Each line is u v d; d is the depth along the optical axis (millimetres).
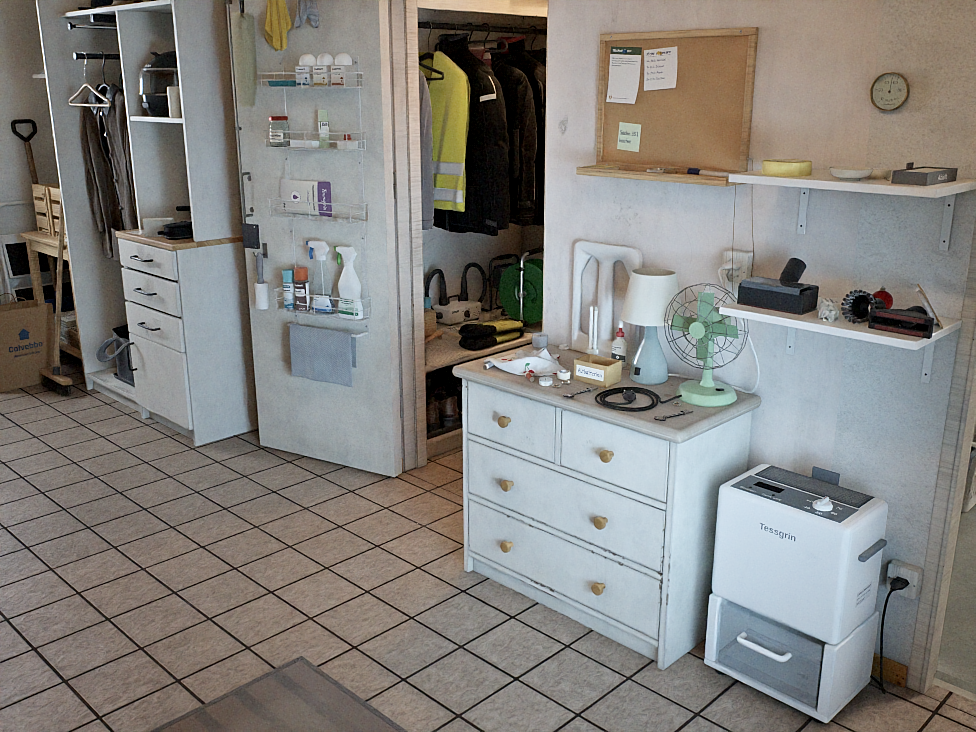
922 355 2166
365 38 3176
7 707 2291
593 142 2704
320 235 3489
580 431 2463
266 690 2346
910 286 2153
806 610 2167
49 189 4721
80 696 2334
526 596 2781
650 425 2269
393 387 3513
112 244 4272
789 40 2234
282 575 2906
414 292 3510
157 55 3833
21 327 4655
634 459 2353
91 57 4075
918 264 2130
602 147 2672
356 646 2541
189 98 3618
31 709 2283
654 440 2296
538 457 2603
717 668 2392
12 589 2827
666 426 2250
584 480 2490
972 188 1961
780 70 2265
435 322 4101
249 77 3412
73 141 4383
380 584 2855
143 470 3699
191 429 3925
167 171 4116
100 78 4413
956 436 2147
